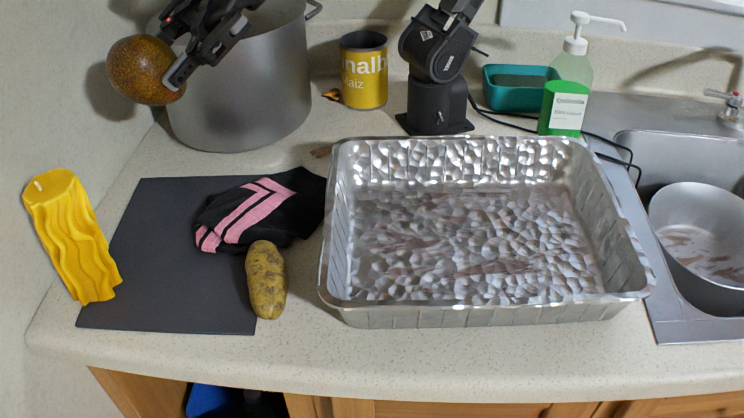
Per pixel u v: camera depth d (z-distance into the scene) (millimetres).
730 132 812
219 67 675
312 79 951
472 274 589
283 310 548
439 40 700
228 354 517
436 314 506
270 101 736
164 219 665
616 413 611
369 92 838
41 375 555
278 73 721
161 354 515
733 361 478
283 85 739
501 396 496
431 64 706
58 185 480
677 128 817
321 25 906
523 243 623
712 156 819
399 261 607
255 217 635
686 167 838
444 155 691
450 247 622
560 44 887
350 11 906
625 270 535
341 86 927
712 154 817
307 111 820
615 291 548
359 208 677
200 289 576
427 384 493
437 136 684
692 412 603
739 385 477
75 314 551
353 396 513
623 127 816
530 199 684
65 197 474
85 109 651
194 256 615
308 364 508
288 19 698
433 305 478
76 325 533
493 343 521
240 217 630
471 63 930
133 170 756
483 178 706
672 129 814
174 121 767
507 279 581
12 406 493
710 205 829
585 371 489
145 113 827
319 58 948
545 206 673
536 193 693
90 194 676
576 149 678
